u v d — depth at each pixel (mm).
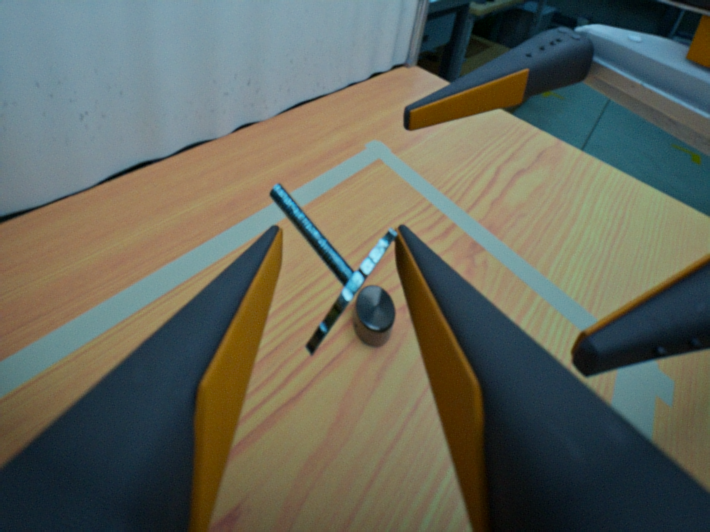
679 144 2072
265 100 666
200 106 581
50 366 310
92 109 464
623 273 458
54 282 373
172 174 530
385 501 260
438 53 2428
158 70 506
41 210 450
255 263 83
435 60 2291
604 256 479
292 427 291
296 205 109
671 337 75
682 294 80
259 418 294
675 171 1823
